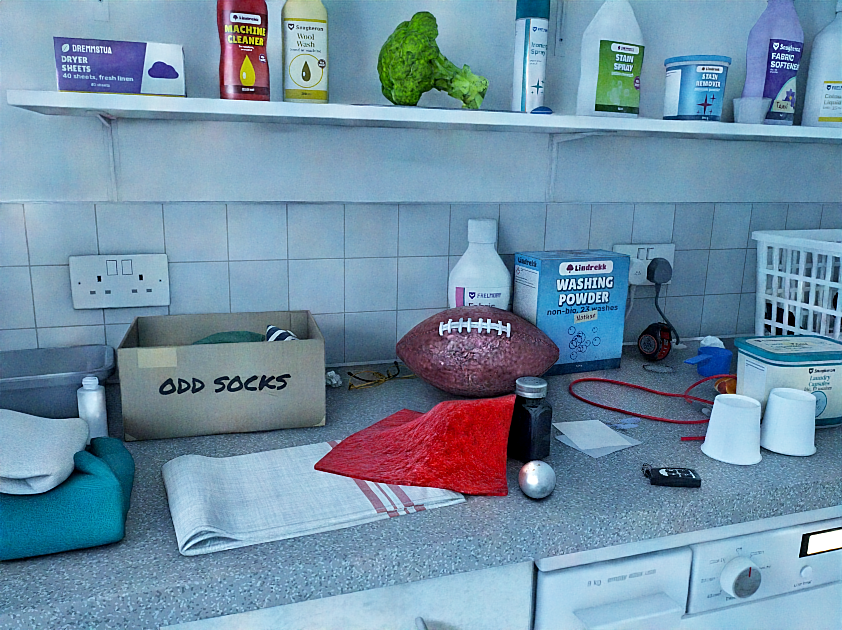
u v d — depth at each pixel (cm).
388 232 124.3
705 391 117.7
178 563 65.1
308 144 117.2
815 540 92.7
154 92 93.7
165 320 107.6
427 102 122.1
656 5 132.0
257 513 73.2
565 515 75.6
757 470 87.8
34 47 101.7
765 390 100.4
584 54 114.8
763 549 90.0
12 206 104.7
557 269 119.6
